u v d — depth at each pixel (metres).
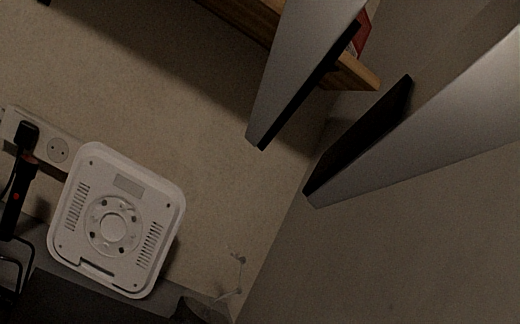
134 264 0.534
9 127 0.526
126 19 0.591
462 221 0.355
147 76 0.620
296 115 0.721
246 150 0.700
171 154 0.656
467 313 0.306
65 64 0.571
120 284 0.534
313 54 0.058
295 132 0.726
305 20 0.055
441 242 0.370
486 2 0.435
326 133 0.731
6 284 0.396
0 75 0.537
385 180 0.065
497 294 0.286
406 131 0.056
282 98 0.068
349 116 0.672
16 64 0.543
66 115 0.586
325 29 0.054
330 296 0.509
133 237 0.528
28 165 0.463
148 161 0.645
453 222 0.366
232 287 0.740
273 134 0.076
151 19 0.605
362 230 0.506
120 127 0.619
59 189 0.601
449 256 0.353
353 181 0.070
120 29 0.591
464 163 0.382
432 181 0.419
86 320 0.364
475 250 0.326
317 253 0.586
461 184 0.375
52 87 0.570
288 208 0.750
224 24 0.647
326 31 0.054
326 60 0.059
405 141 0.057
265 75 0.067
